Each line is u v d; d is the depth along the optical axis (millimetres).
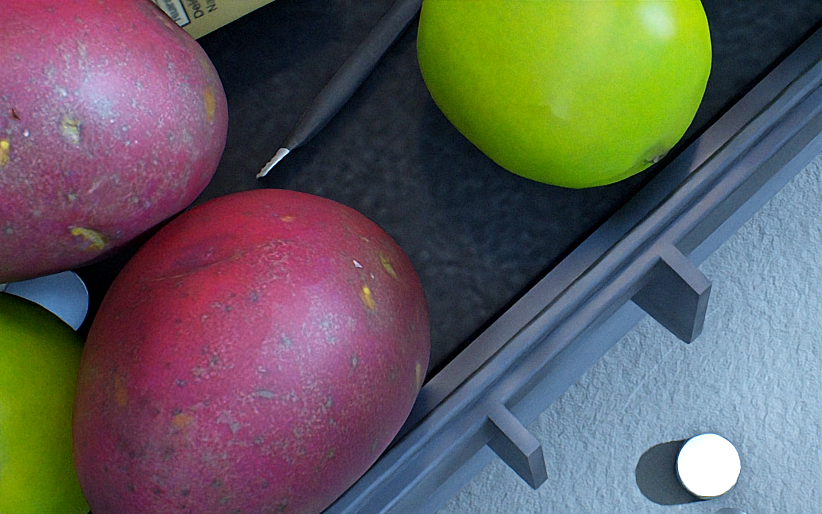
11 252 324
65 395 340
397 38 422
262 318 315
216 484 308
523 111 369
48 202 320
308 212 339
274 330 315
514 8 364
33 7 320
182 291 317
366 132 420
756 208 535
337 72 417
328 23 430
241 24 429
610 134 371
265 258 323
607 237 403
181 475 307
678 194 402
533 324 389
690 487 508
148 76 329
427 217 413
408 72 426
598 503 511
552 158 375
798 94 413
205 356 310
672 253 402
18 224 320
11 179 314
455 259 410
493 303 406
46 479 334
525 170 384
